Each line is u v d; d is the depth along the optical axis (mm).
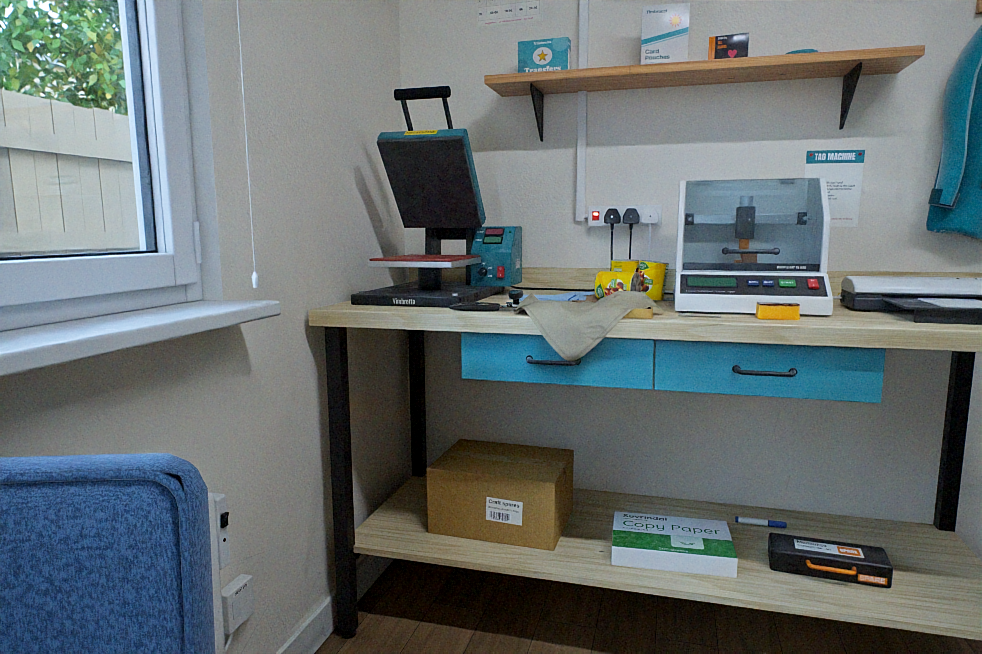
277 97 1492
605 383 1471
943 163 1701
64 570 338
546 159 2056
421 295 1666
